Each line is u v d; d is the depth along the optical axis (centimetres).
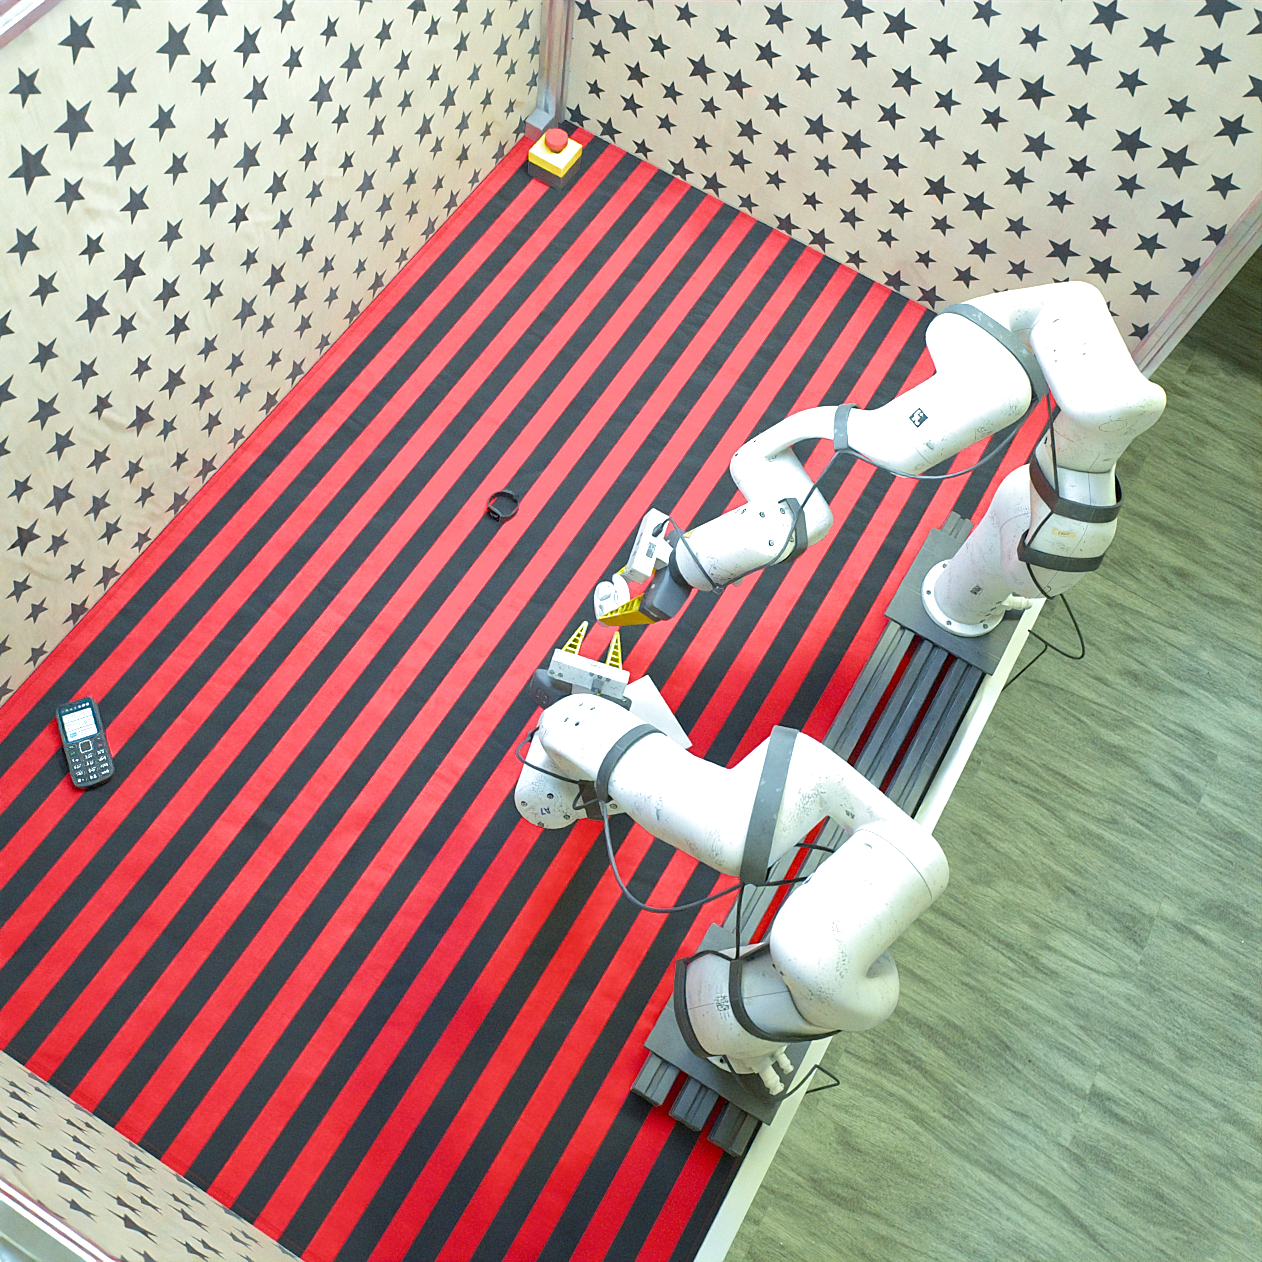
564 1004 153.9
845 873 98.3
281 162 154.3
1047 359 128.2
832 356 201.9
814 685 176.2
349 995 151.7
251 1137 143.9
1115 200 173.8
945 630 176.9
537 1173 145.4
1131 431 127.6
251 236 157.0
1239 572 287.4
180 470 171.8
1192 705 271.1
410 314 196.7
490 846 161.5
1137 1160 229.0
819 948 95.2
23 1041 145.8
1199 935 248.8
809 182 200.4
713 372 198.0
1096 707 268.4
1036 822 255.6
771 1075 145.0
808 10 175.7
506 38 190.8
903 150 185.9
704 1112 146.4
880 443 129.6
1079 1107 232.0
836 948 95.3
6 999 147.5
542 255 204.7
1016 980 241.1
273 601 173.1
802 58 182.5
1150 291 182.5
